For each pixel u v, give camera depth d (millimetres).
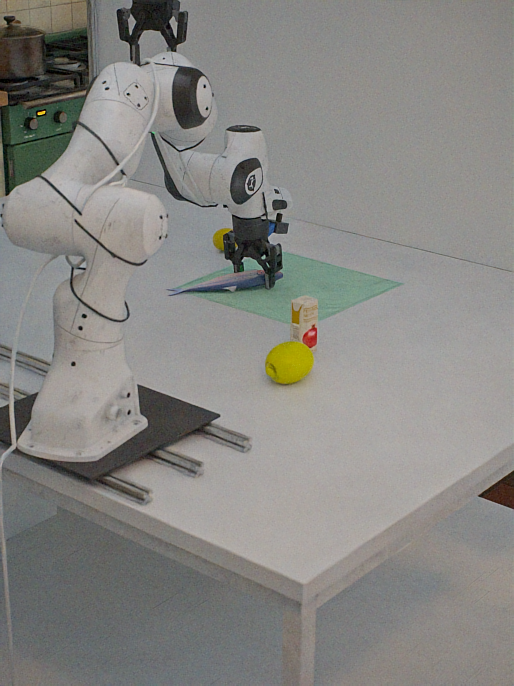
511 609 2686
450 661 2522
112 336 2074
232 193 2581
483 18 2807
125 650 2548
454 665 2510
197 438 2161
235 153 2601
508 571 2818
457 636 2597
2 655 2530
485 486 2137
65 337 2066
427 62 2926
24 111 4117
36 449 2042
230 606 2689
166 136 2439
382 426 2207
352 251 3064
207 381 2373
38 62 4202
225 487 2007
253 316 2674
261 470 2059
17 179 4158
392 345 2536
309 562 1811
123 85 2110
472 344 2543
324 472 2054
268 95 3240
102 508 1996
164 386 2352
